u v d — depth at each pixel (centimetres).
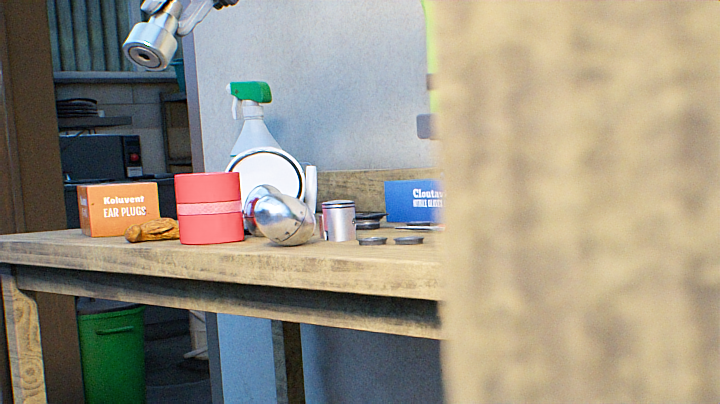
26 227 353.6
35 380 204.0
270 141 217.1
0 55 344.6
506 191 18.9
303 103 234.7
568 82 17.7
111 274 175.8
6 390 354.1
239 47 248.2
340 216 150.9
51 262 179.8
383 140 218.6
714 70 15.8
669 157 16.5
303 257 133.1
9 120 347.3
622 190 17.2
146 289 168.8
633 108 16.9
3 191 348.7
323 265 130.5
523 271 18.8
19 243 187.3
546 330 18.6
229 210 157.7
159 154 720.2
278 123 241.6
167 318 662.7
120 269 164.3
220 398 271.3
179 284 162.0
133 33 135.0
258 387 259.3
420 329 126.9
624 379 17.6
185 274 151.9
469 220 19.6
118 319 407.7
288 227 143.1
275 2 237.2
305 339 244.4
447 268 20.1
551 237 18.3
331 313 138.0
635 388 17.5
